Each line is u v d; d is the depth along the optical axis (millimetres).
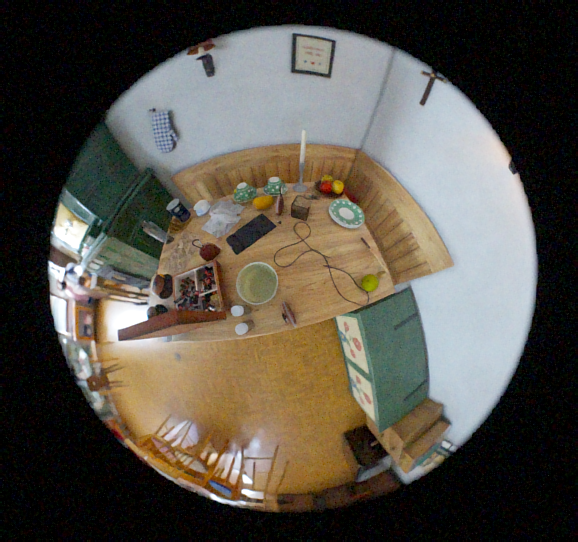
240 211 531
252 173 777
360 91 245
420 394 346
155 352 792
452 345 301
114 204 223
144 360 708
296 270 434
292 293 405
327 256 453
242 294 347
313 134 590
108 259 290
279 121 472
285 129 534
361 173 785
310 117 465
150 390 550
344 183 1043
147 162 335
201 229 495
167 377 706
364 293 409
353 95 285
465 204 202
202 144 459
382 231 795
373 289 363
